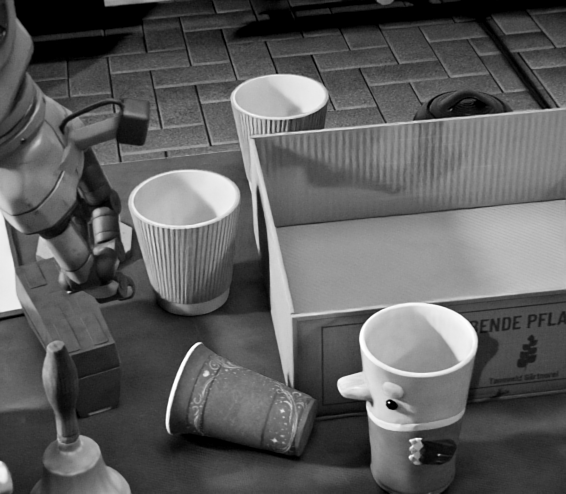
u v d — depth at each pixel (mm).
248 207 1361
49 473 968
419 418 938
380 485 1006
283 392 1027
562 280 1230
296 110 1387
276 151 1268
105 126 769
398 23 3589
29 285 1141
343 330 1027
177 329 1189
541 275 1237
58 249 792
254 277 1254
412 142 1283
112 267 816
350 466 1033
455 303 1028
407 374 912
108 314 1211
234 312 1208
